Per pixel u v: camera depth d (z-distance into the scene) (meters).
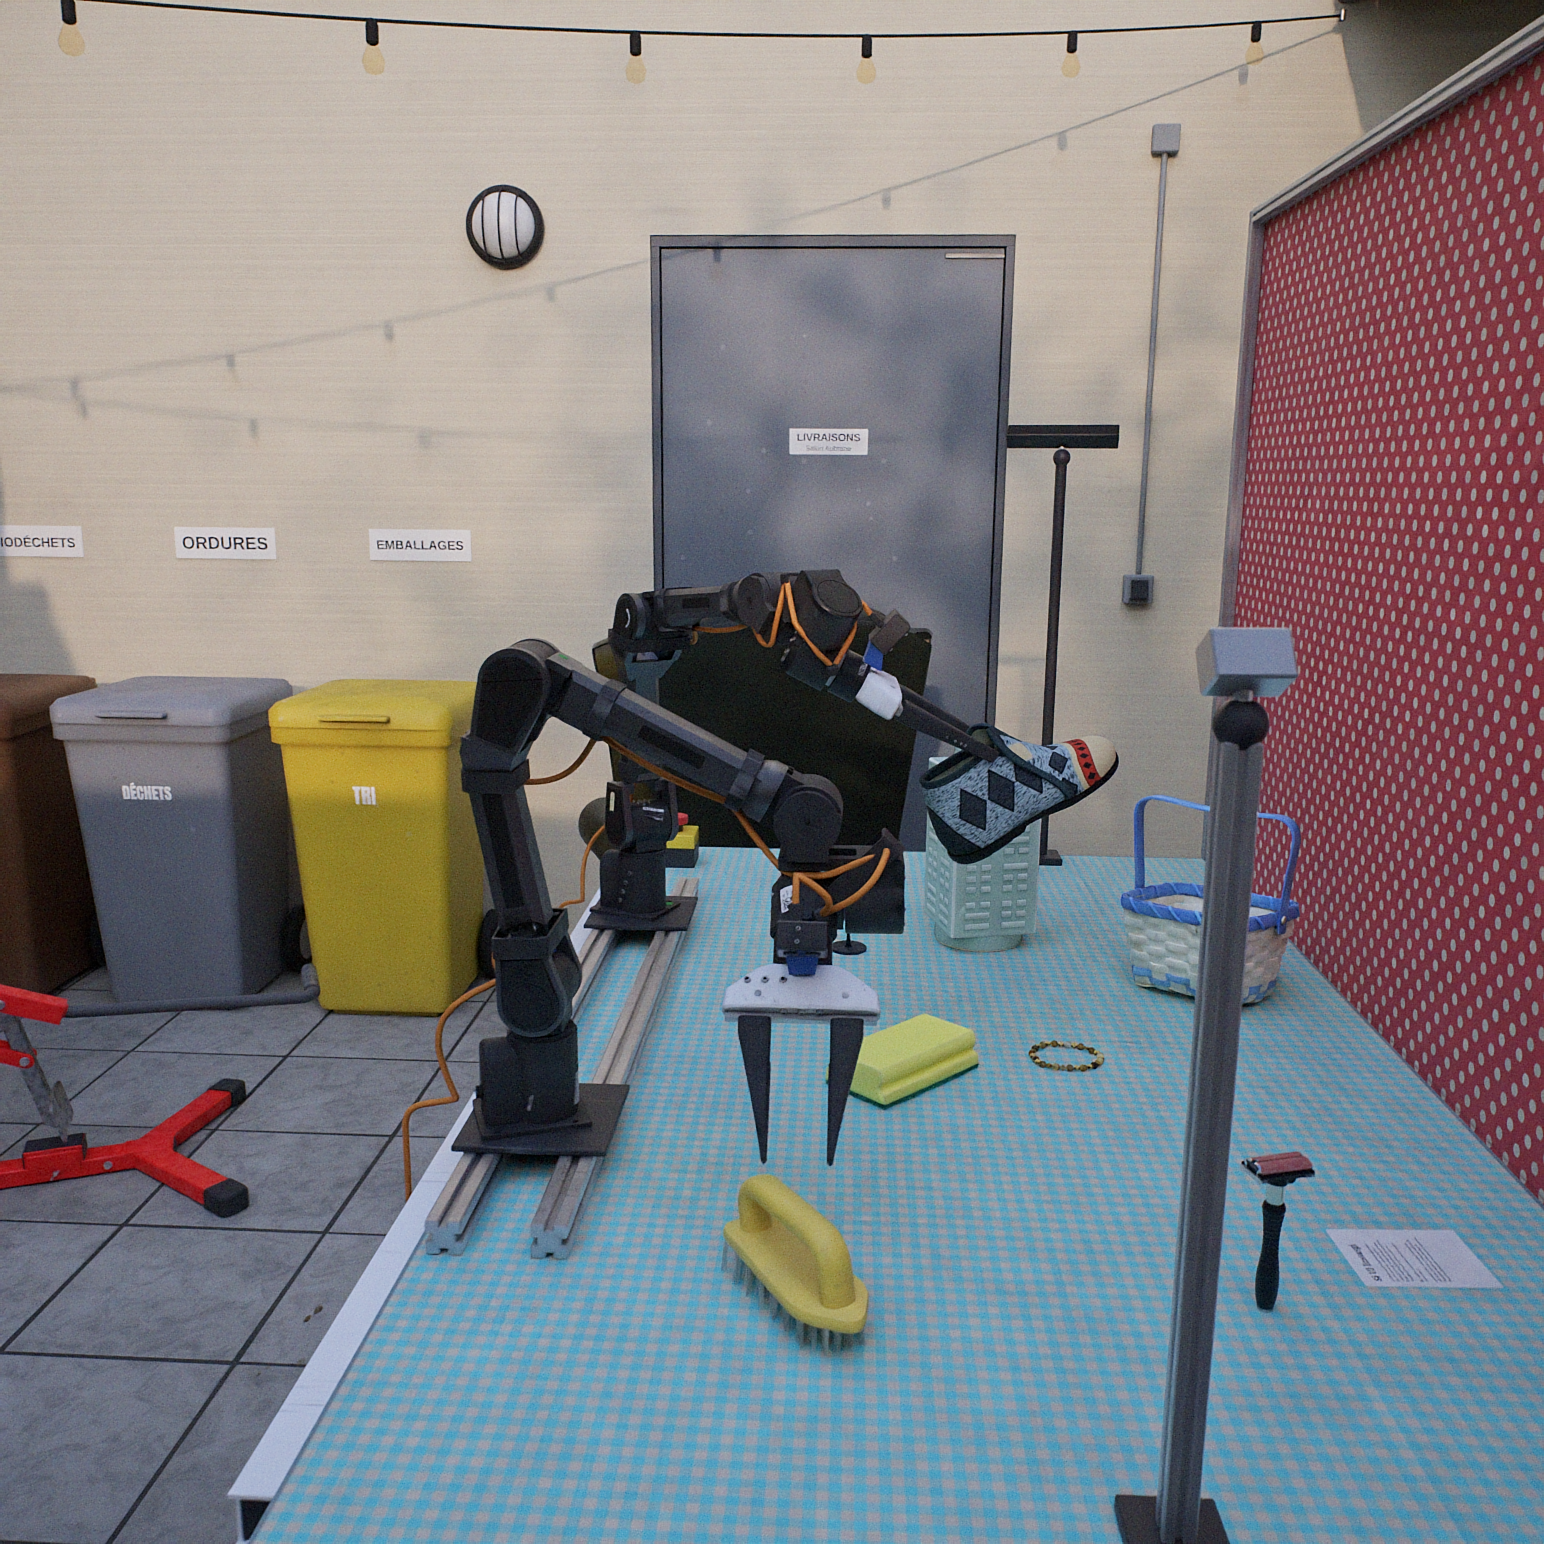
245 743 3.700
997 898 1.827
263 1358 2.313
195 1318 2.423
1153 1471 0.878
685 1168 1.260
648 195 3.779
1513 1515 0.843
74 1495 1.999
